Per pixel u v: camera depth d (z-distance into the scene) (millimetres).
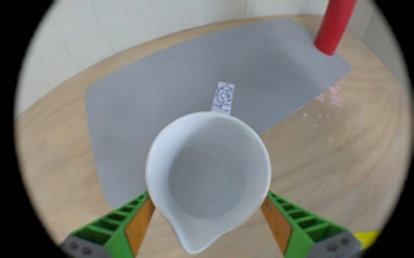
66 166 185
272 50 303
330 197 171
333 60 304
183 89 249
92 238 57
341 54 329
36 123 220
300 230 62
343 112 238
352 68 304
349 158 196
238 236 155
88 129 213
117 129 214
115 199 167
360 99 255
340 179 182
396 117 237
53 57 226
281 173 191
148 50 307
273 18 390
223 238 154
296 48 313
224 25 354
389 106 252
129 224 70
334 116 233
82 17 210
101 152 196
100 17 233
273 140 213
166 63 279
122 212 80
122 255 56
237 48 301
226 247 149
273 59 289
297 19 403
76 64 275
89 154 197
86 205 161
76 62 271
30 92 231
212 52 294
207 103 236
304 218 73
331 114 235
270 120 224
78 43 244
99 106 234
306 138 214
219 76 262
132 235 70
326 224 62
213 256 143
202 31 339
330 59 305
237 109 232
